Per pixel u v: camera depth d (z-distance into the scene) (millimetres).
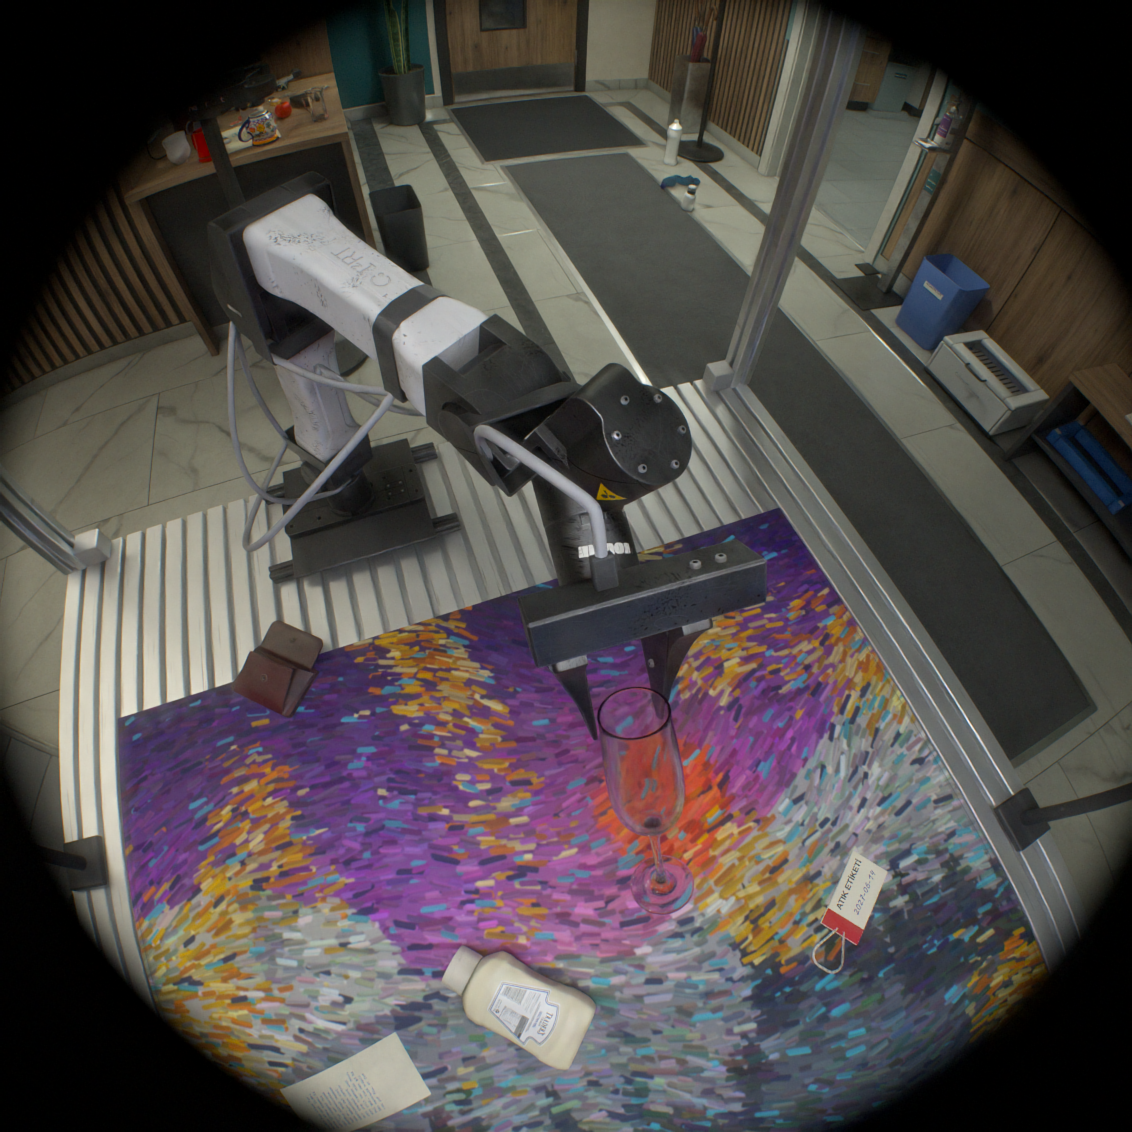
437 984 504
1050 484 1903
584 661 306
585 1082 465
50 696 1333
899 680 691
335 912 531
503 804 597
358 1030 476
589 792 608
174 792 578
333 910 532
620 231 2604
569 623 246
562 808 598
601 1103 455
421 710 646
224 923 515
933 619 1583
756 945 534
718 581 260
